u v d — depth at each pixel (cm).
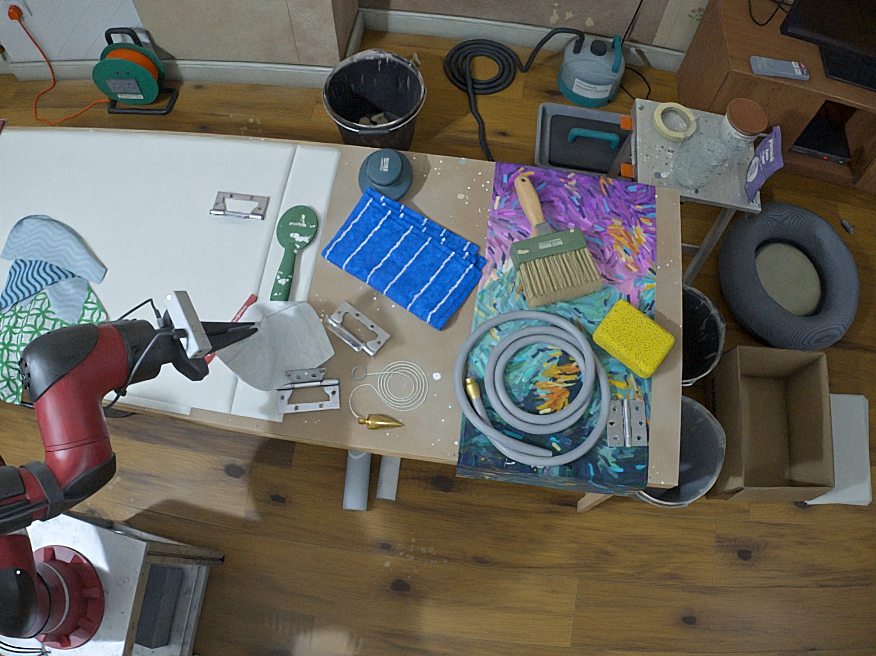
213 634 160.7
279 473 176.8
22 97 223.6
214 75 220.4
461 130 216.8
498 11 218.7
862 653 157.8
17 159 125.5
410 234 117.8
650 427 107.8
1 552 80.8
